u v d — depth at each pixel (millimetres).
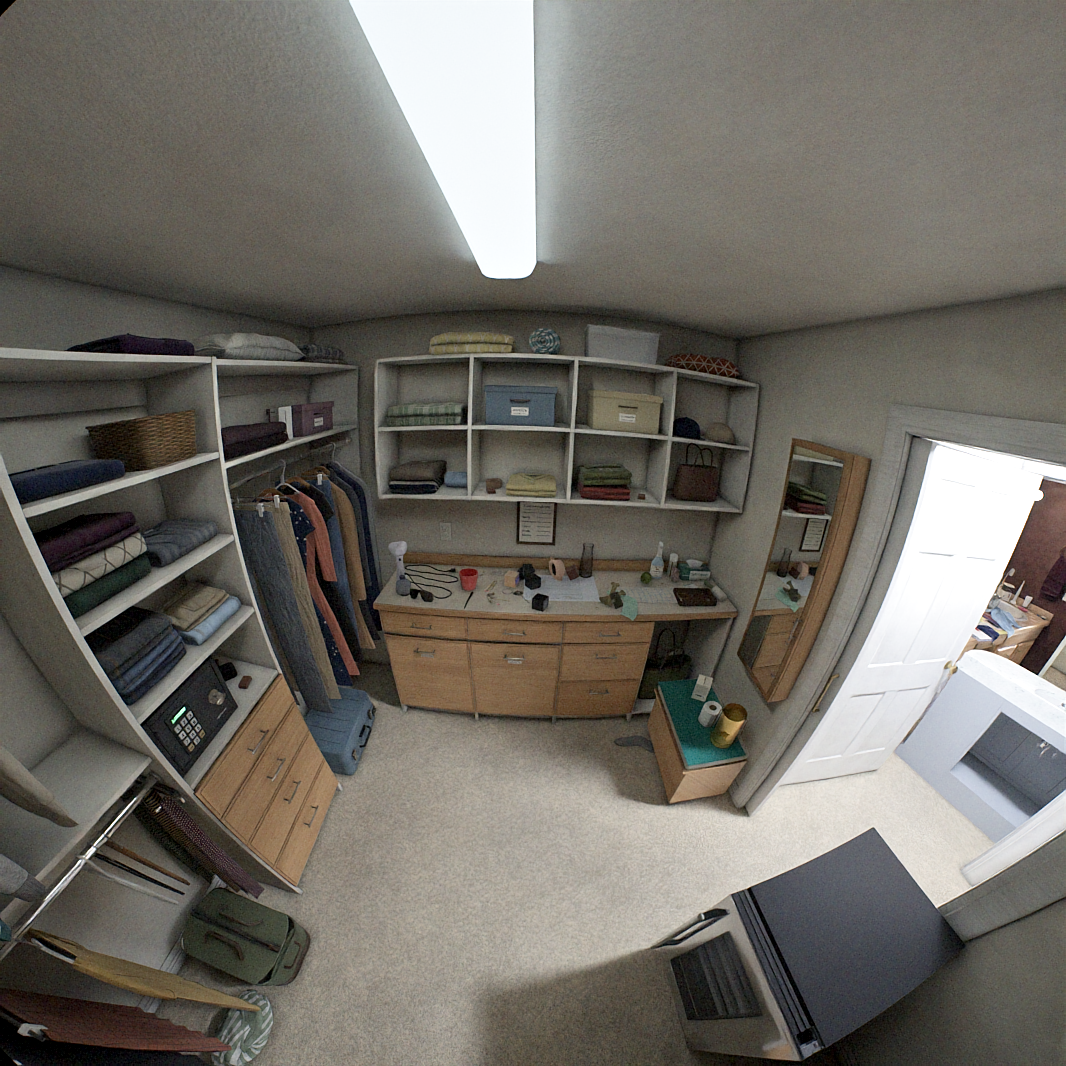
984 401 537
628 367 1829
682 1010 624
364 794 1563
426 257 962
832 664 1143
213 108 222
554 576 2247
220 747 797
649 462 2150
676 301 1366
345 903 985
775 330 1458
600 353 1946
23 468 441
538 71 258
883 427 916
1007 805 991
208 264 642
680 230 694
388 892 1081
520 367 1968
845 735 1438
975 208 272
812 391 1295
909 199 319
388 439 1925
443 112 279
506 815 1583
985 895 354
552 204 638
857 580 1048
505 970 838
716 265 872
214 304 958
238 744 867
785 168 364
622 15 179
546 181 537
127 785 476
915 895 473
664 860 1312
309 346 1411
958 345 582
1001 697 1059
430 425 1783
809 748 1484
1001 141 169
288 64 199
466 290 1409
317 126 306
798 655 1287
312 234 653
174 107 201
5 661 390
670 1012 679
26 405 421
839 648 1113
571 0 168
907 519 861
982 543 978
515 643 1994
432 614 1885
